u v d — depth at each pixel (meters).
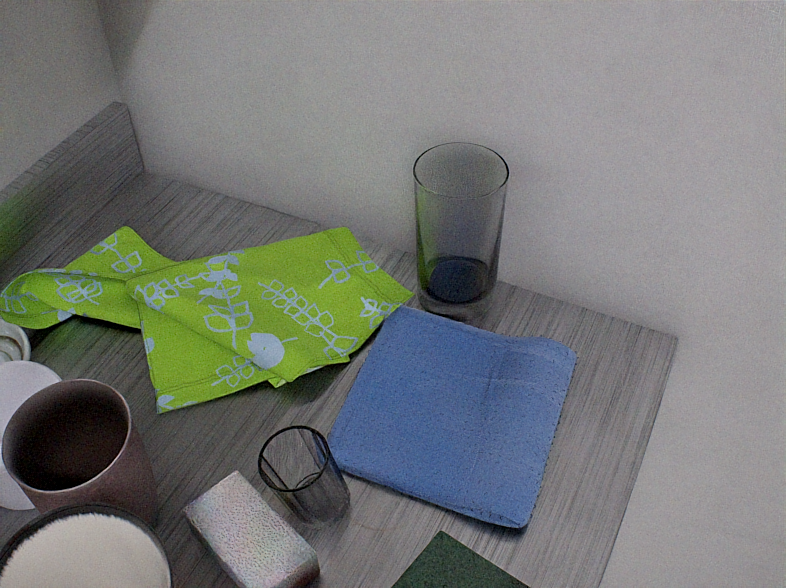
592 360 0.577
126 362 0.586
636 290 0.595
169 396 0.558
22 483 0.392
